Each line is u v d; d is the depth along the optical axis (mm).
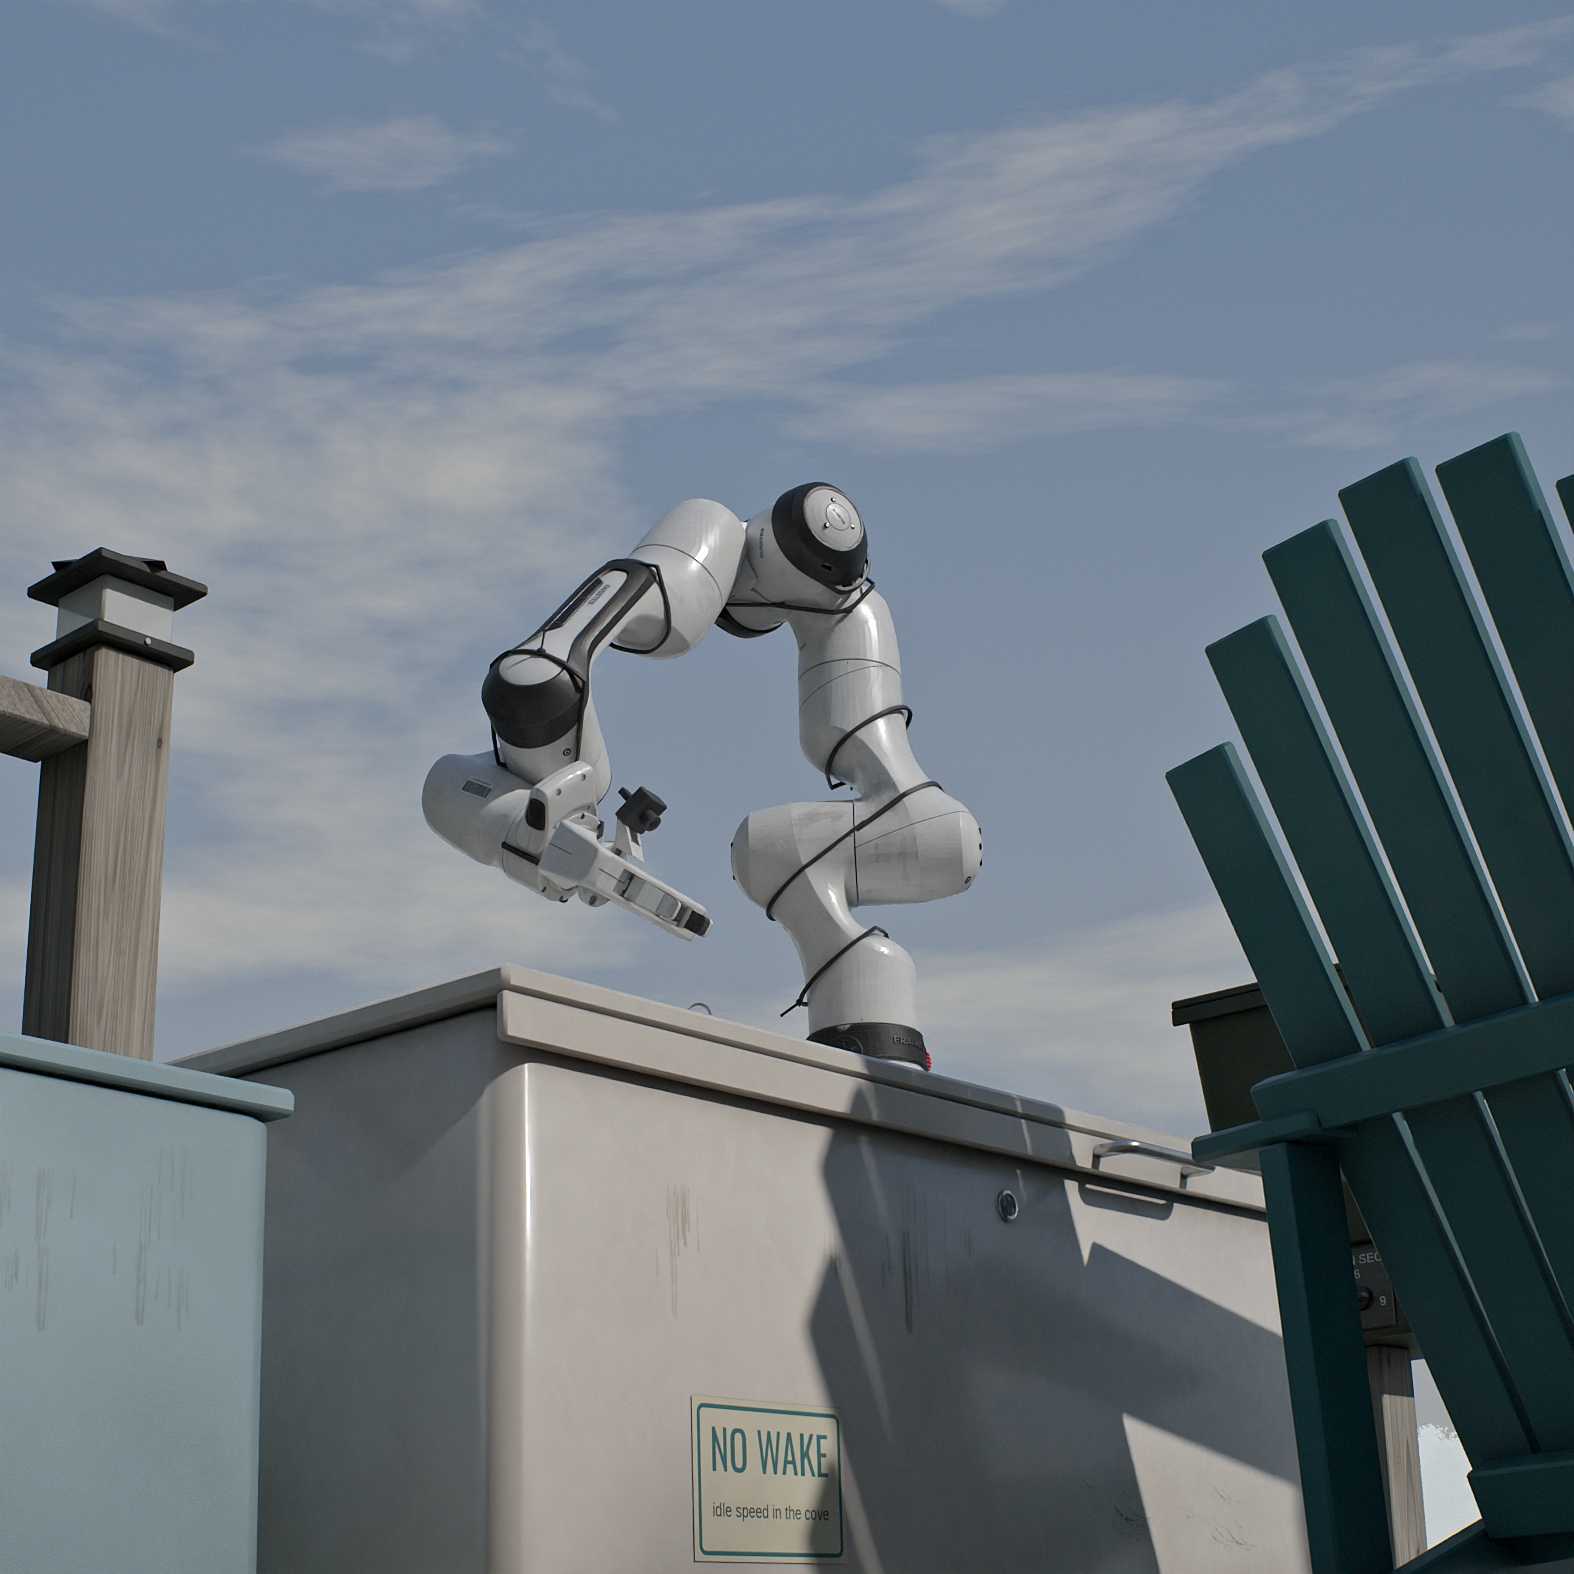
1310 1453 1870
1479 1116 1859
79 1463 1369
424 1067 1624
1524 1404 1886
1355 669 1845
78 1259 1404
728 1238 1692
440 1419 1534
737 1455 1643
